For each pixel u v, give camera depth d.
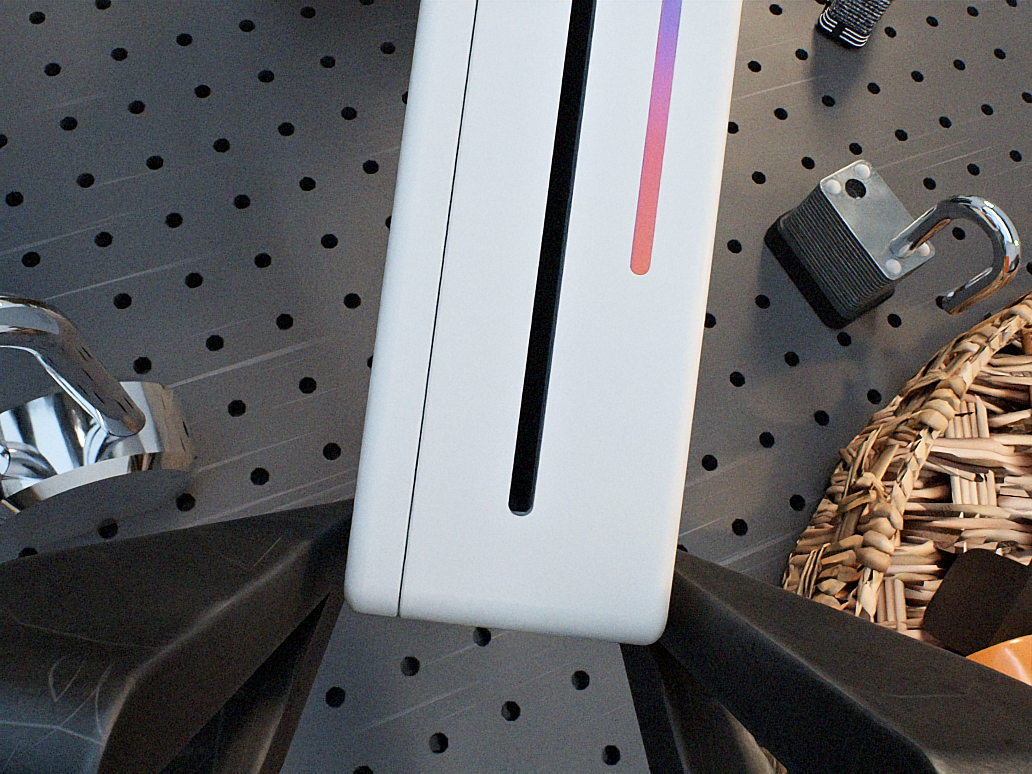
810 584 0.276
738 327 0.345
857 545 0.261
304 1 0.362
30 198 0.317
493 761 0.282
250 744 0.093
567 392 0.097
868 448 0.291
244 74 0.347
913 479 0.258
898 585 0.303
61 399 0.242
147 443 0.250
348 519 0.116
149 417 0.255
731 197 0.364
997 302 0.368
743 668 0.085
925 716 0.064
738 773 0.098
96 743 0.051
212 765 0.090
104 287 0.311
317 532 0.101
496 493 0.096
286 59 0.352
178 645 0.061
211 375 0.307
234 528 0.096
